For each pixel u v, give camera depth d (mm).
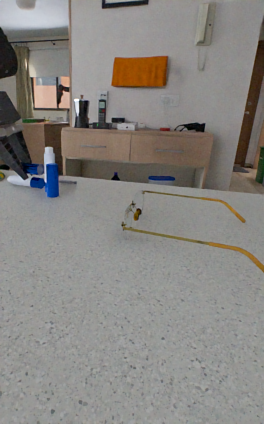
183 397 106
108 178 1863
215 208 332
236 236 254
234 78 1470
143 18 1508
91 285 175
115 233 254
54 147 3357
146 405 103
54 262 202
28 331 137
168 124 1579
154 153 1385
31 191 384
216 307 158
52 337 134
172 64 1537
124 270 193
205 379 114
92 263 202
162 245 233
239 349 129
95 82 1694
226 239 247
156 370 118
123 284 177
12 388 108
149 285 177
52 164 343
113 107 1710
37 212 303
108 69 1647
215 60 1470
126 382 112
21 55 4975
